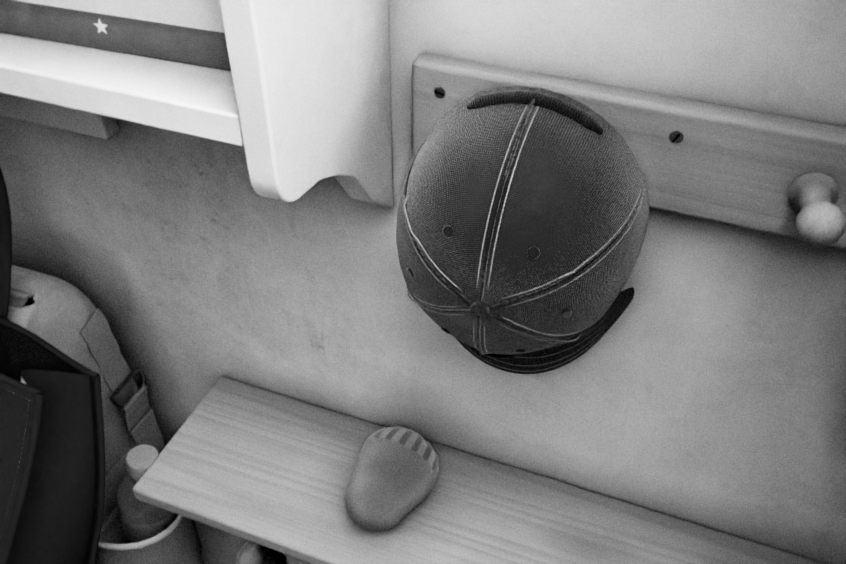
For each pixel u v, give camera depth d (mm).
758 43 422
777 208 459
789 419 580
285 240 651
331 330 704
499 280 430
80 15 428
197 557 854
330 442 749
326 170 457
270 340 746
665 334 571
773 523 657
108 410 802
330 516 689
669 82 453
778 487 628
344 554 662
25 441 552
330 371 743
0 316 635
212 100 398
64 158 686
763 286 516
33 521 602
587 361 616
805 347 535
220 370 809
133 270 754
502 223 416
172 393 872
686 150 456
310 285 676
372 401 749
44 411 600
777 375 558
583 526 685
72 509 635
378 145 524
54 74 417
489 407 693
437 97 493
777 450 603
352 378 738
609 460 680
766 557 665
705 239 509
